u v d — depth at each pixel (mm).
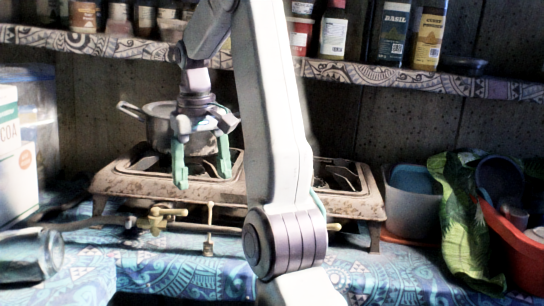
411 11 1081
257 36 471
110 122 1149
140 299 1298
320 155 1180
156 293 825
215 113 729
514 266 863
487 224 964
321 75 1002
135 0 1066
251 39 473
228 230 823
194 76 726
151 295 1295
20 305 664
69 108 1138
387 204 1105
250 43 474
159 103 1027
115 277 812
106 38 978
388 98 1140
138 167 925
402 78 1008
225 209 979
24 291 696
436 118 1156
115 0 1065
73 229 820
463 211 972
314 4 1073
